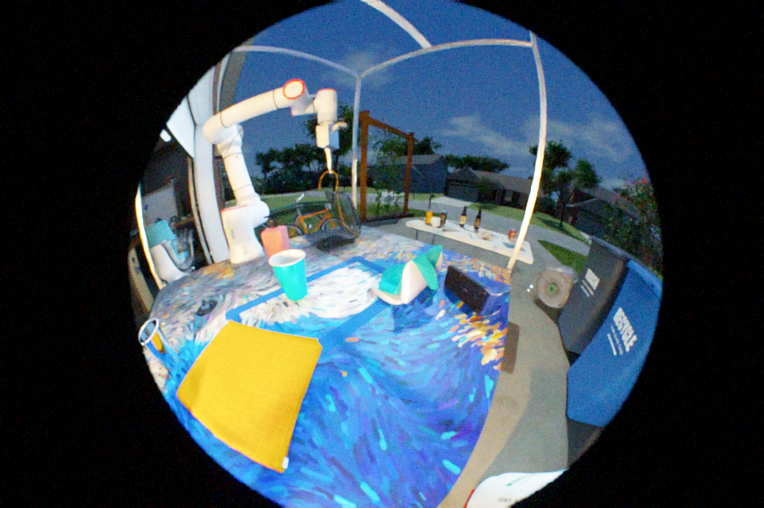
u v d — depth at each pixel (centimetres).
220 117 24.9
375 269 54.7
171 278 78.2
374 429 15.7
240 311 30.4
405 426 16.3
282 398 16.1
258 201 57.9
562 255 454.2
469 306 39.5
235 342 21.8
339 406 18.0
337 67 51.7
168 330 16.1
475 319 35.7
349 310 36.4
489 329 32.7
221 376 15.0
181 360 13.2
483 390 20.5
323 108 44.2
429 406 18.9
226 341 21.2
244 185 50.6
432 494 7.4
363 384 21.6
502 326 33.4
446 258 67.0
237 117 29.0
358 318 34.4
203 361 15.4
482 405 18.3
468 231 149.4
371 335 30.6
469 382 22.1
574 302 106.1
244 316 29.4
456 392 20.7
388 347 28.4
